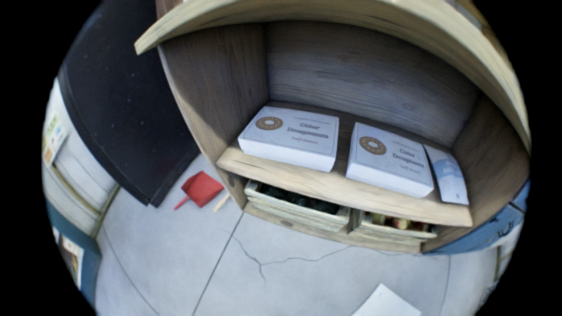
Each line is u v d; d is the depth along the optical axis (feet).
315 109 1.985
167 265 1.772
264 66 1.753
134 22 0.720
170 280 1.582
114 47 0.668
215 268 1.921
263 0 0.284
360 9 0.301
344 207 1.919
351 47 1.288
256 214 2.248
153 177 2.324
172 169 2.816
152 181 2.307
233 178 1.816
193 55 0.775
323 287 1.718
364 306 1.352
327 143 1.240
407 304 1.118
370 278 1.698
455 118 1.144
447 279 1.077
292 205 1.762
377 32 1.021
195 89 0.929
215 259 2.013
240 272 1.901
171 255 1.927
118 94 1.177
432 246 1.295
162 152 2.466
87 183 1.540
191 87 0.886
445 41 0.180
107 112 1.070
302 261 2.034
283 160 1.365
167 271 1.689
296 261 2.038
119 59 0.897
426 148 1.340
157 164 2.388
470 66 0.201
